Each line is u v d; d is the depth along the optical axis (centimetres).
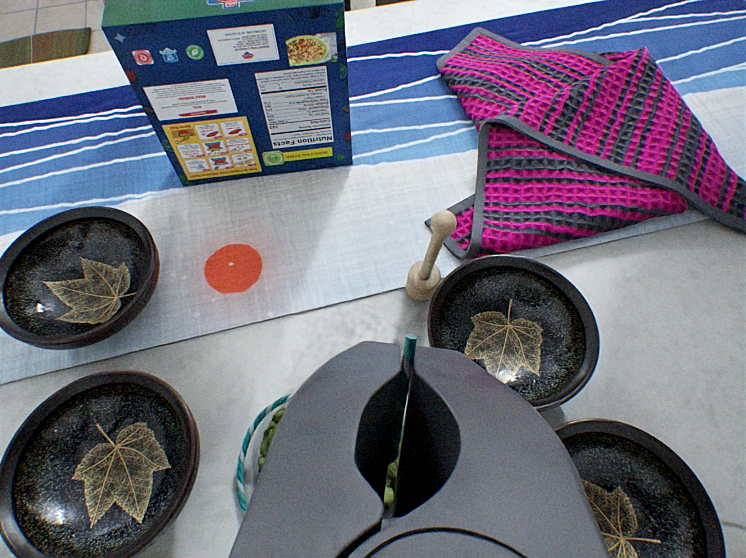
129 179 37.9
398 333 31.8
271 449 10.0
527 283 30.6
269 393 29.9
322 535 8.3
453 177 38.0
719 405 29.5
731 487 27.3
